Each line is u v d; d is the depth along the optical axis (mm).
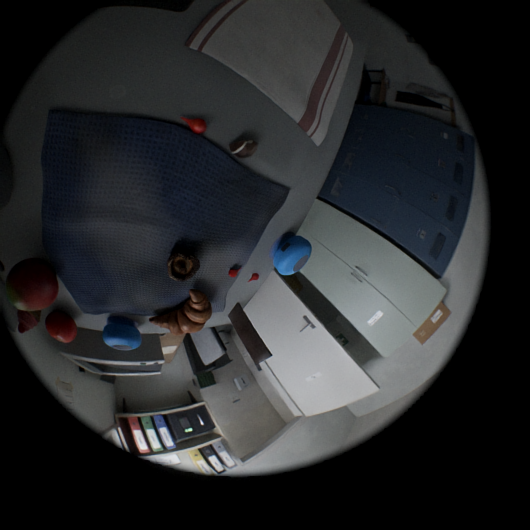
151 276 178
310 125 168
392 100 899
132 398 403
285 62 107
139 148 105
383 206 941
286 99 135
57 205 75
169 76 83
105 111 72
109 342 136
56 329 70
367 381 396
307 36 85
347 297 1066
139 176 117
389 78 756
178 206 152
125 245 140
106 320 174
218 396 1435
